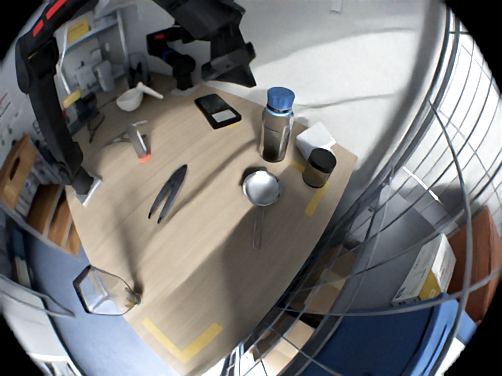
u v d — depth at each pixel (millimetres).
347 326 192
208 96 585
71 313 706
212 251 326
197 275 299
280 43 395
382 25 183
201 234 344
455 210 264
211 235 343
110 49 1033
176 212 368
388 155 401
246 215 368
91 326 708
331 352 167
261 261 317
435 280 163
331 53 331
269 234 346
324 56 350
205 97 580
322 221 361
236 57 141
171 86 702
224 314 261
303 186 409
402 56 204
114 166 439
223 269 308
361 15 200
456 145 199
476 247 107
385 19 165
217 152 463
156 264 305
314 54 363
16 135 627
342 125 458
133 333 775
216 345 226
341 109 427
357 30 239
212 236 342
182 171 412
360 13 197
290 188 405
